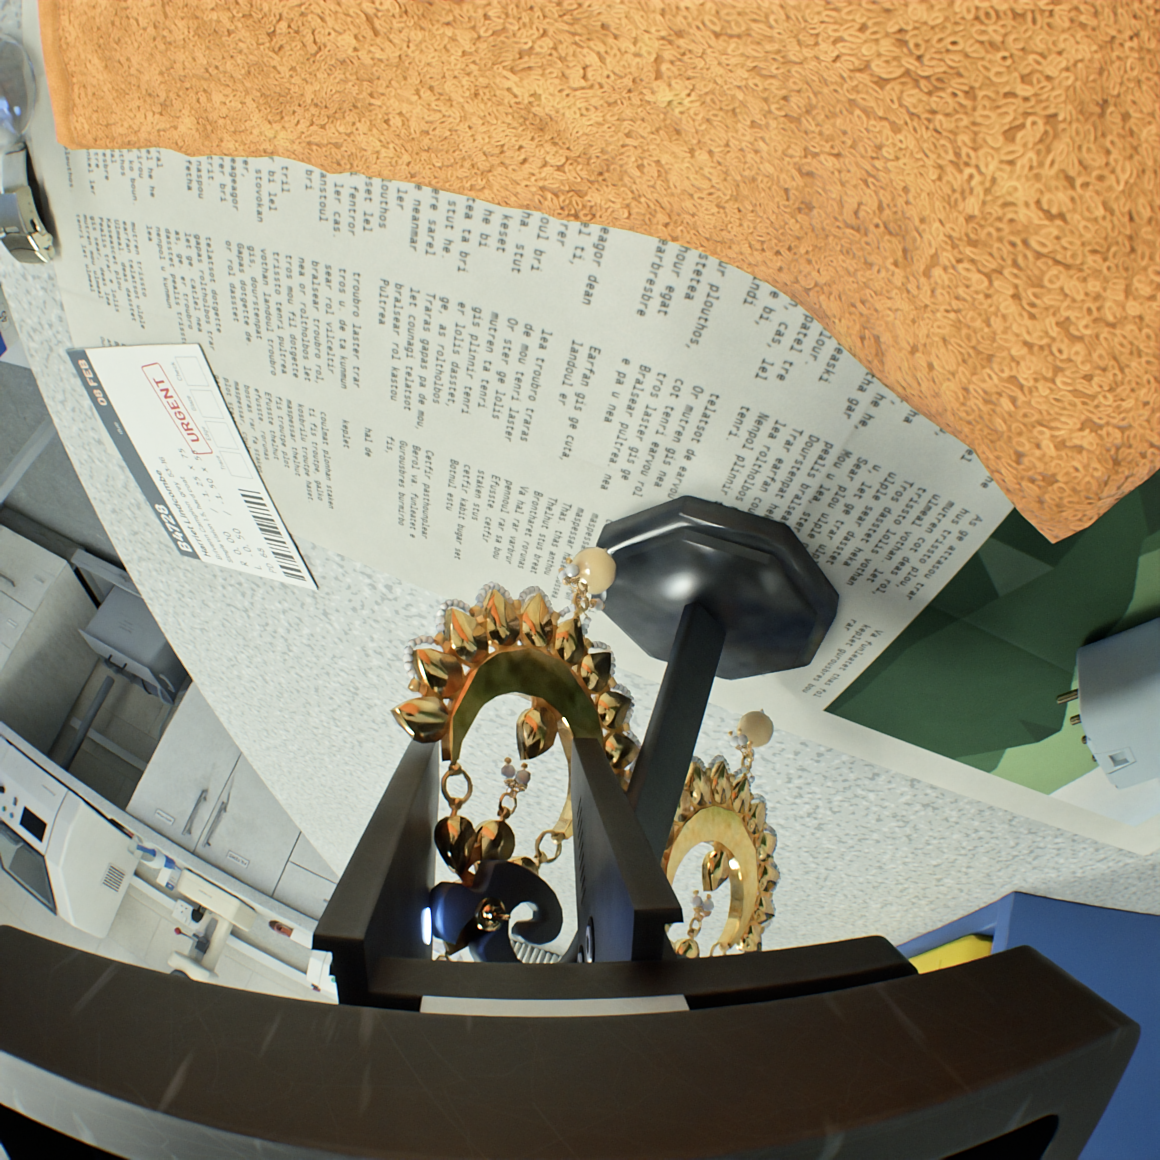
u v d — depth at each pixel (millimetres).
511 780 132
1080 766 188
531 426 161
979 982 50
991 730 190
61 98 104
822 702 205
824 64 59
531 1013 57
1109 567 132
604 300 131
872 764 223
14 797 2033
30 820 2016
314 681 316
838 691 199
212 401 187
